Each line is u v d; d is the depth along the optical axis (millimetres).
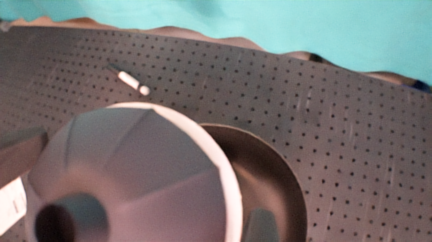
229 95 479
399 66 432
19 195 456
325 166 411
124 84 520
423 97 425
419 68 410
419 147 392
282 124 445
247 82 484
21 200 452
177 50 534
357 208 374
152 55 539
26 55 613
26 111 536
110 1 497
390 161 393
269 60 497
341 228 367
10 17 678
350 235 360
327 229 376
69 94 533
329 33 420
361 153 406
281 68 487
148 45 551
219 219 52
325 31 423
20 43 640
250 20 468
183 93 493
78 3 572
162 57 533
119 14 536
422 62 393
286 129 441
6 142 54
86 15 619
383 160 395
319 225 374
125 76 508
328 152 416
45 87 554
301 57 634
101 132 51
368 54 412
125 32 578
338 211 378
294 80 474
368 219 364
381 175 387
